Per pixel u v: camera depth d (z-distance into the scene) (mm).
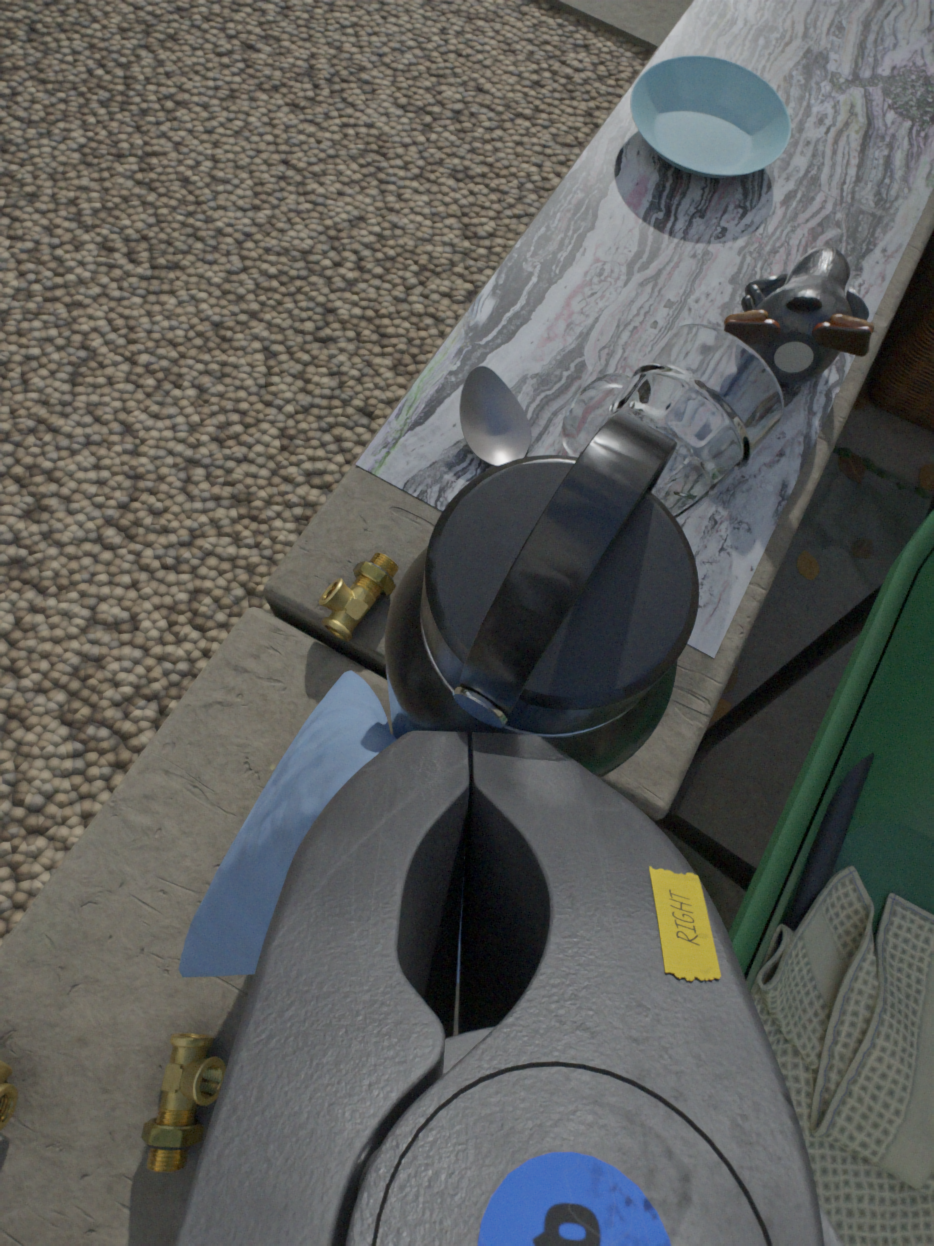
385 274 1085
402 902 109
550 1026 90
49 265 1040
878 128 594
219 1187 73
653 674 181
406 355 1042
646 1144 79
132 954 360
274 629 419
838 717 413
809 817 396
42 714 841
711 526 463
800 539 1112
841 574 1098
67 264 1044
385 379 1026
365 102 1194
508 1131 80
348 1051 86
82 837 376
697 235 541
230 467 962
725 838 958
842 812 598
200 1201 72
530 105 1224
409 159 1162
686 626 185
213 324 1032
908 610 483
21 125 1119
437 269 1096
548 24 1292
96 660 866
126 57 1182
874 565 1108
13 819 803
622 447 150
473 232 1125
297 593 426
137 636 879
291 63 1209
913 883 627
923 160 587
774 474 479
